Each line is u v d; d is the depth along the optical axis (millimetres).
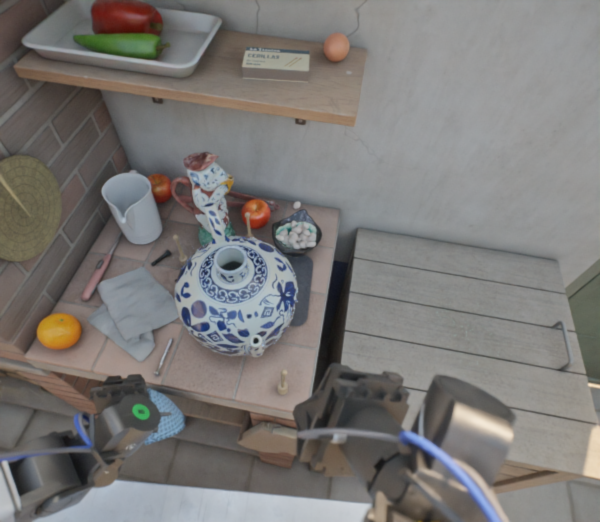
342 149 939
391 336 949
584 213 963
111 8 656
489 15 663
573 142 819
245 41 735
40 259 831
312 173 1017
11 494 402
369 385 352
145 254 983
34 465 433
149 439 729
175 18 737
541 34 672
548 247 1079
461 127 838
